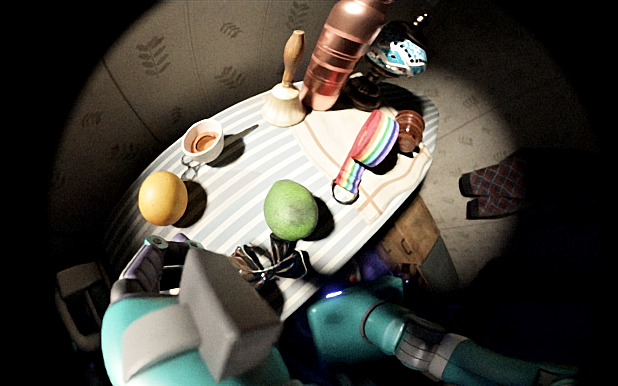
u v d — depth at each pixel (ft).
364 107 0.961
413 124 0.840
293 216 0.508
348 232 0.858
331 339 1.193
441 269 3.078
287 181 0.590
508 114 0.845
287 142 0.785
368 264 4.110
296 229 0.525
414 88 1.638
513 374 0.212
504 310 2.448
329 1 0.302
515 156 1.062
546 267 1.154
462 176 1.884
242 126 0.701
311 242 0.786
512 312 2.203
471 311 3.672
